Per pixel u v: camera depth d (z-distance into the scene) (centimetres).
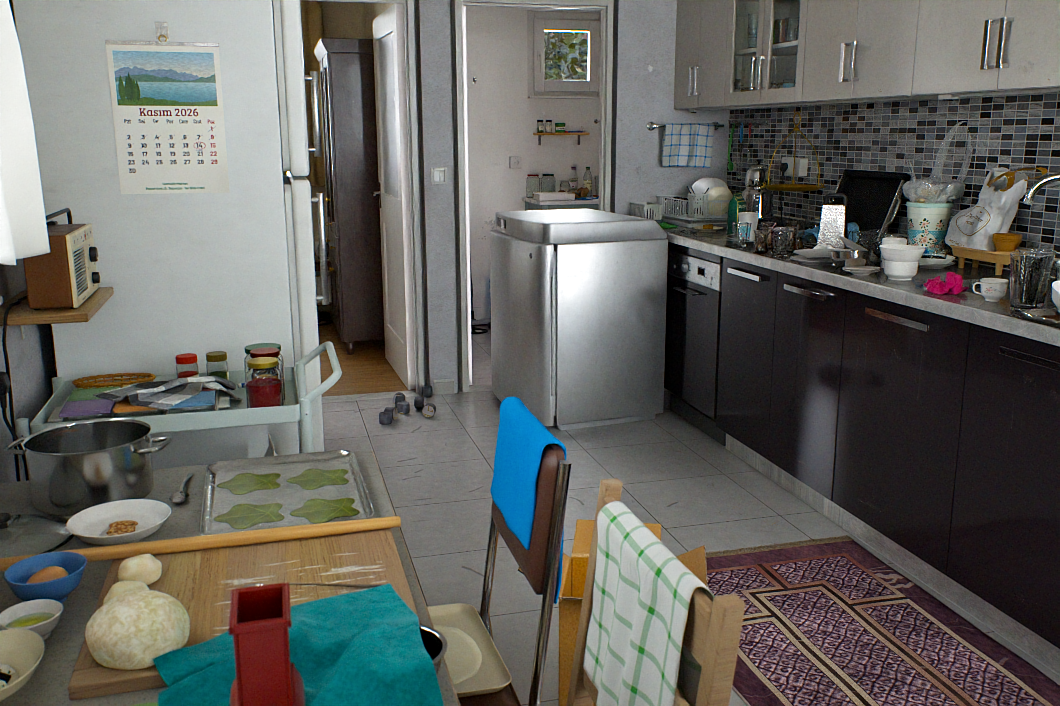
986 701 236.7
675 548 323.9
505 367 474.2
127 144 222.8
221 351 225.5
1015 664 253.0
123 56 218.9
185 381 208.2
